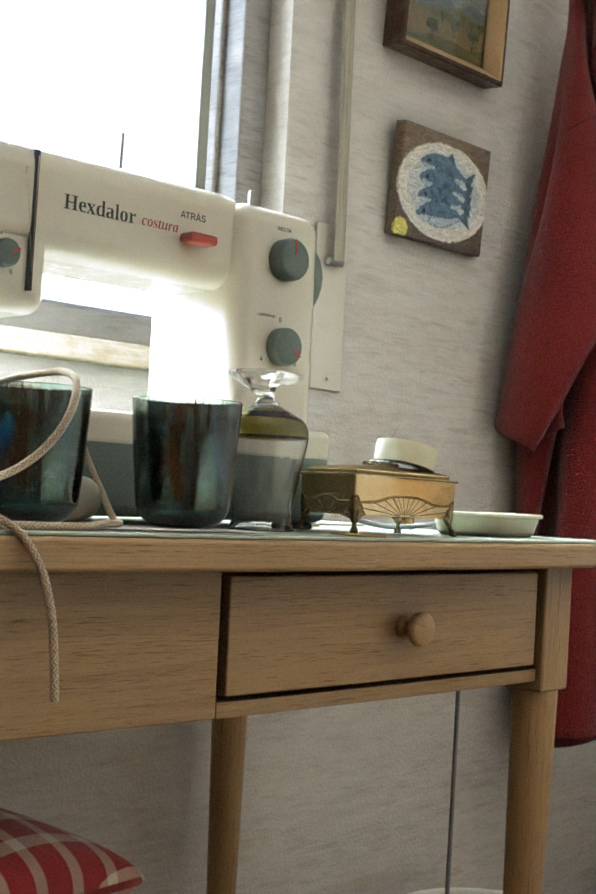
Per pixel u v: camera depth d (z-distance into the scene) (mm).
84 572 828
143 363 1520
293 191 1734
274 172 1735
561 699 1945
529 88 2121
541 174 2095
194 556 888
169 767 1590
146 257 1104
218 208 1160
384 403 1867
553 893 2194
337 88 1794
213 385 1173
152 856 1571
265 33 1752
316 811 1774
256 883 1695
